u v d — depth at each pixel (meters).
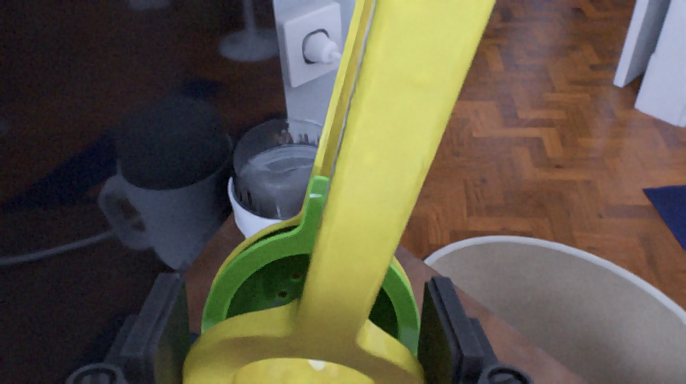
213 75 0.440
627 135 2.049
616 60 2.473
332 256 0.114
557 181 1.873
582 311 1.050
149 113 0.377
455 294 0.158
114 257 0.373
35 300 0.316
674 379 0.913
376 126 0.092
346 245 0.111
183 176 0.430
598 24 2.752
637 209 1.754
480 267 1.072
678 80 1.999
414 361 0.150
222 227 0.617
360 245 0.111
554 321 1.094
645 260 1.595
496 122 2.150
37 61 0.285
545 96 2.274
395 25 0.080
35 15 0.278
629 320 0.985
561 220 1.734
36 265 0.312
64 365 0.348
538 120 2.147
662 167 1.903
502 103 2.248
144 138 0.377
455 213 1.780
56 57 0.295
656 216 1.726
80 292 0.349
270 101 0.541
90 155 0.334
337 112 0.196
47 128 0.300
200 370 0.158
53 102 0.300
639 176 1.873
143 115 0.372
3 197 0.282
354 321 0.130
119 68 0.341
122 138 0.357
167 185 0.413
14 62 0.272
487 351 0.147
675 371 0.912
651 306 0.944
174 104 0.401
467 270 1.069
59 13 0.291
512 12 2.897
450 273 1.055
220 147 0.472
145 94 0.369
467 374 0.135
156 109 0.383
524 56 2.535
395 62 0.084
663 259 1.594
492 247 1.053
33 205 0.301
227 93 0.465
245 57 0.480
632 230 1.686
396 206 0.103
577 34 2.679
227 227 0.617
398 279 0.183
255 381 0.179
